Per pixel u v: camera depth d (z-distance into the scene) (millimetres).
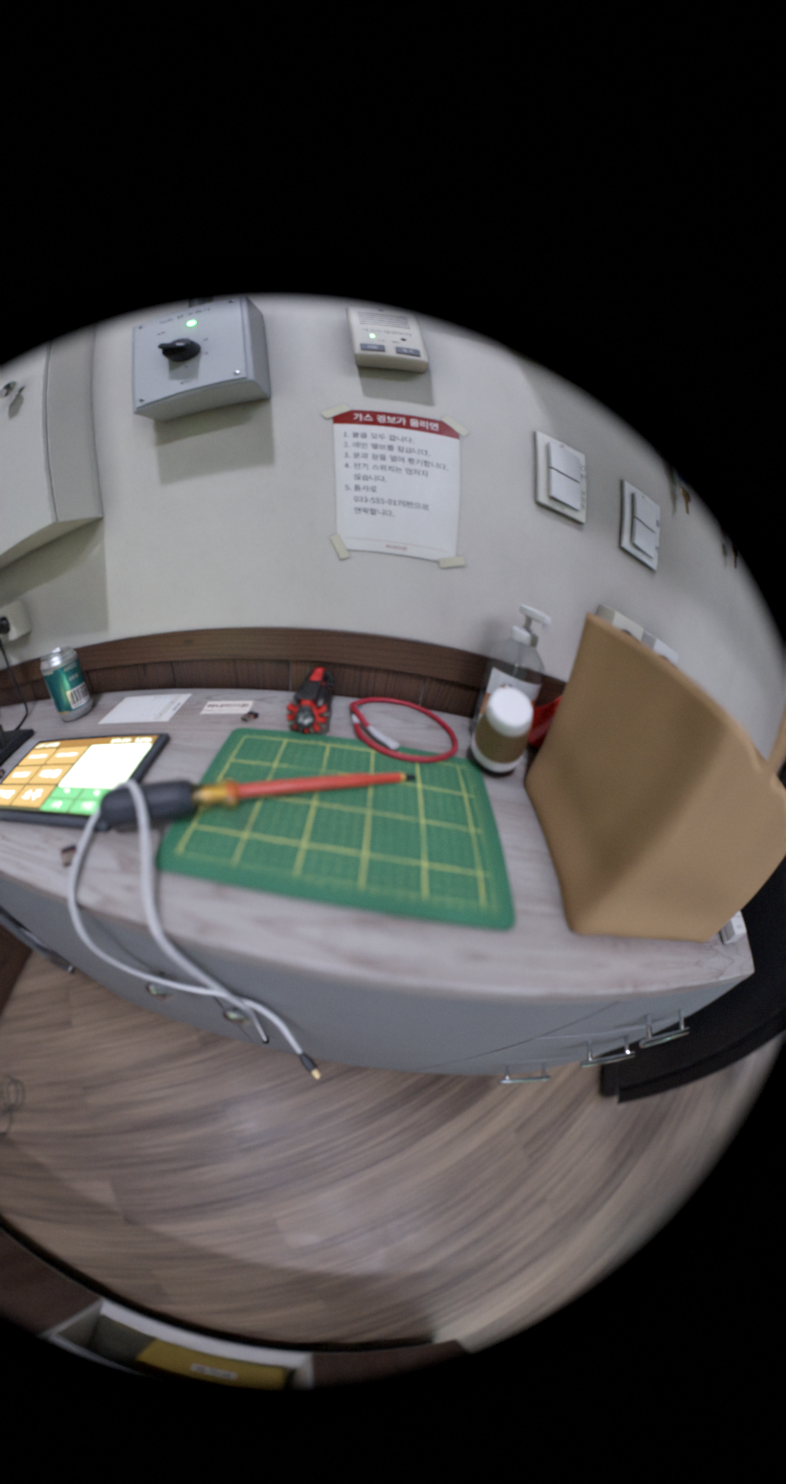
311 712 353
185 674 497
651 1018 205
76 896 251
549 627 276
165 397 108
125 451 201
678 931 149
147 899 230
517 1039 297
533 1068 556
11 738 434
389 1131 673
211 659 467
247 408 152
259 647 431
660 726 106
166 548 333
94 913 258
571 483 99
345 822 285
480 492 182
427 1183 535
